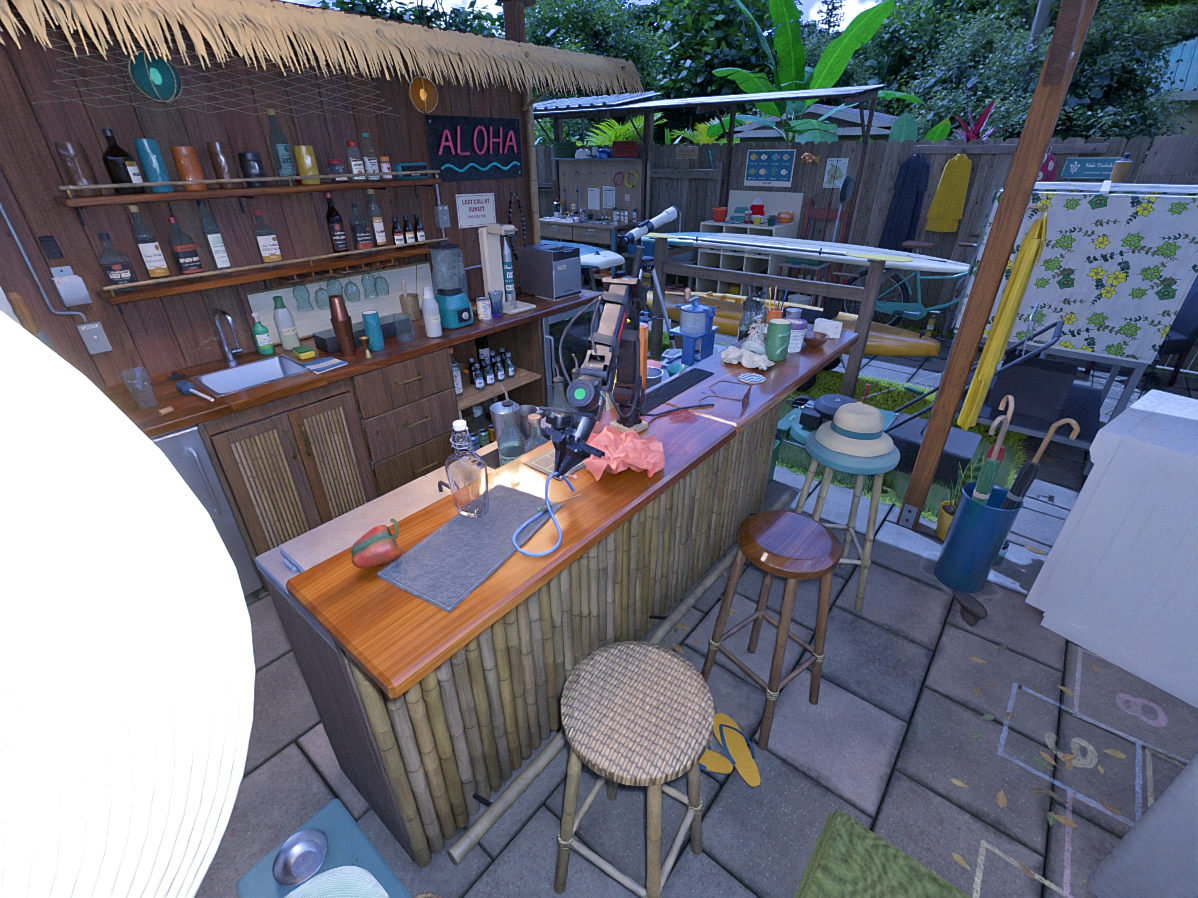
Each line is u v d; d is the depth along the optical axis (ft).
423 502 4.964
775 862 5.010
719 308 15.696
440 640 2.961
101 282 7.102
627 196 24.408
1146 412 6.677
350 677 3.803
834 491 10.363
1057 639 7.223
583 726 3.605
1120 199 8.905
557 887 4.770
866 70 68.709
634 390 4.717
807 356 6.878
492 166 11.028
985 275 7.363
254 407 7.227
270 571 4.287
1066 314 9.855
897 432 10.413
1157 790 5.529
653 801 3.598
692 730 3.572
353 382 8.161
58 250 6.694
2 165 6.166
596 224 23.962
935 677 6.728
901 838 5.171
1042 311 10.092
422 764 4.546
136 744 0.545
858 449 6.642
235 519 7.422
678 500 6.800
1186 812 3.999
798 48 24.117
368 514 4.810
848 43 23.071
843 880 4.814
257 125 7.871
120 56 6.614
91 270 6.995
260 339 8.410
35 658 0.447
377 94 8.996
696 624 7.525
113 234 7.050
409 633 3.007
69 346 7.054
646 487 4.271
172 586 0.522
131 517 0.471
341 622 3.082
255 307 8.555
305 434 7.663
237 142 7.753
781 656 5.420
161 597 0.516
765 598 6.439
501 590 3.292
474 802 5.280
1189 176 13.825
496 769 5.402
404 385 8.805
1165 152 13.976
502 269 10.691
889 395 14.223
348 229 9.302
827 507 9.909
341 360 8.291
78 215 6.719
